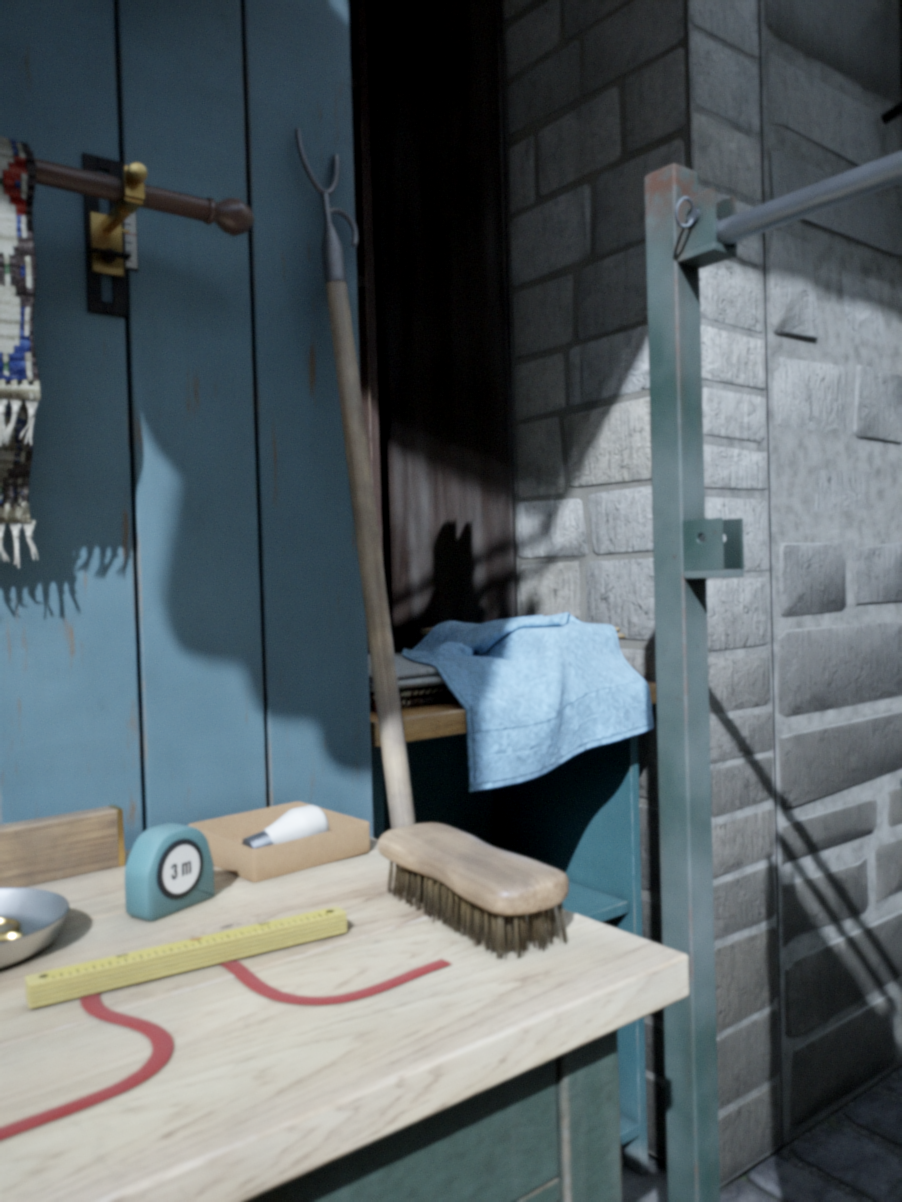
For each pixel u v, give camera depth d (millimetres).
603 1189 645
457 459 2031
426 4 2060
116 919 747
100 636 961
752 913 1635
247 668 1061
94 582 957
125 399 977
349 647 1144
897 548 1936
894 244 1924
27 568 918
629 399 1657
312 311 1112
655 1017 1660
